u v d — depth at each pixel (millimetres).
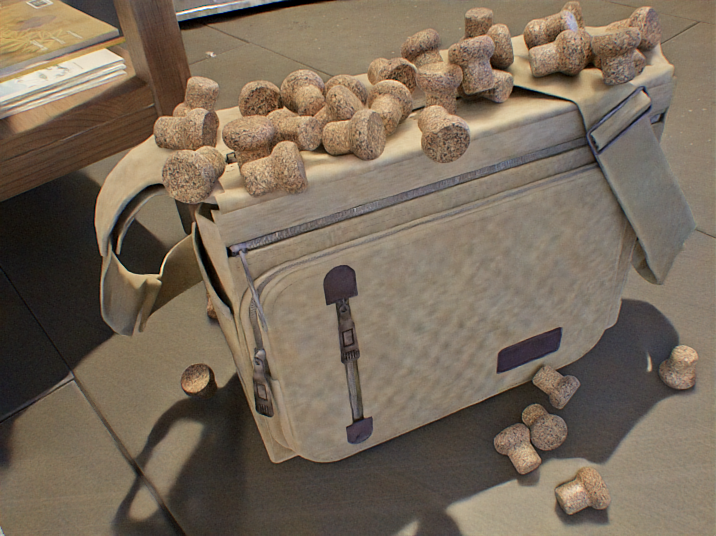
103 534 476
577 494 450
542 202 438
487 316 473
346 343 430
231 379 585
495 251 444
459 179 413
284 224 375
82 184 878
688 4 1235
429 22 1260
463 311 460
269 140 361
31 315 677
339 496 486
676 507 458
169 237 765
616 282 555
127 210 382
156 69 607
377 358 451
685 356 523
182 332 638
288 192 349
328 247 400
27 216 826
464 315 462
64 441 545
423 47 439
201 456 524
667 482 474
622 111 421
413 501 478
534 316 496
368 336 436
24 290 709
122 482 510
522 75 441
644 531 447
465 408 540
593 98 411
